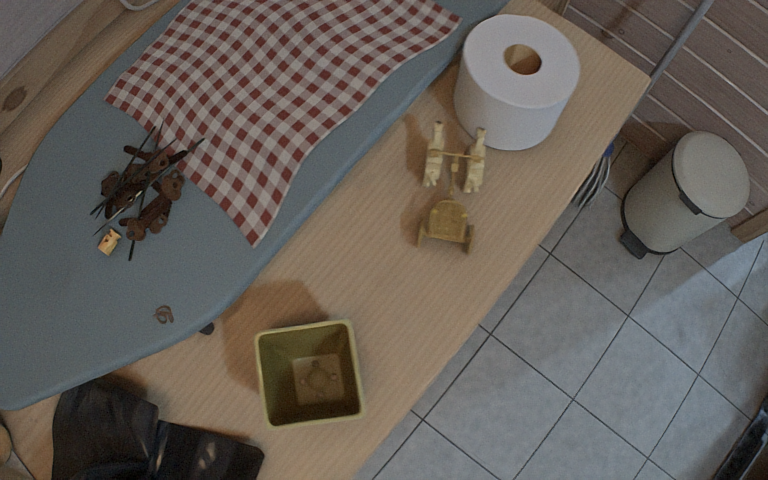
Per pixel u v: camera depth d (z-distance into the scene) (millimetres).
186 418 506
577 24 1368
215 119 512
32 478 477
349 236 563
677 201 1226
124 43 650
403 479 1325
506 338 1435
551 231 1526
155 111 516
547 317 1450
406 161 588
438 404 1384
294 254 557
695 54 1149
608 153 1327
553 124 562
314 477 490
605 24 1293
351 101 515
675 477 1302
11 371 435
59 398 509
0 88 566
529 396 1386
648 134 1511
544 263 1497
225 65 532
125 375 518
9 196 583
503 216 568
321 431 503
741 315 1439
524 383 1397
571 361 1412
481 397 1388
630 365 1405
